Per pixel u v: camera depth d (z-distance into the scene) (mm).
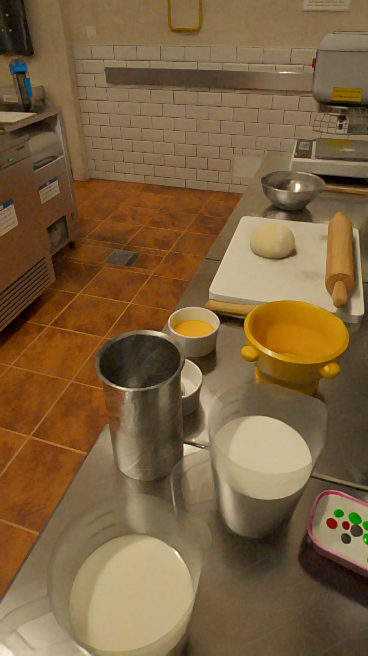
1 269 2015
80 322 2331
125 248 3015
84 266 2819
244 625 421
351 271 830
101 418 1796
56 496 1514
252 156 3601
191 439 602
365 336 779
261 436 489
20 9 3420
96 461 575
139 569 386
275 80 3204
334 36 1723
